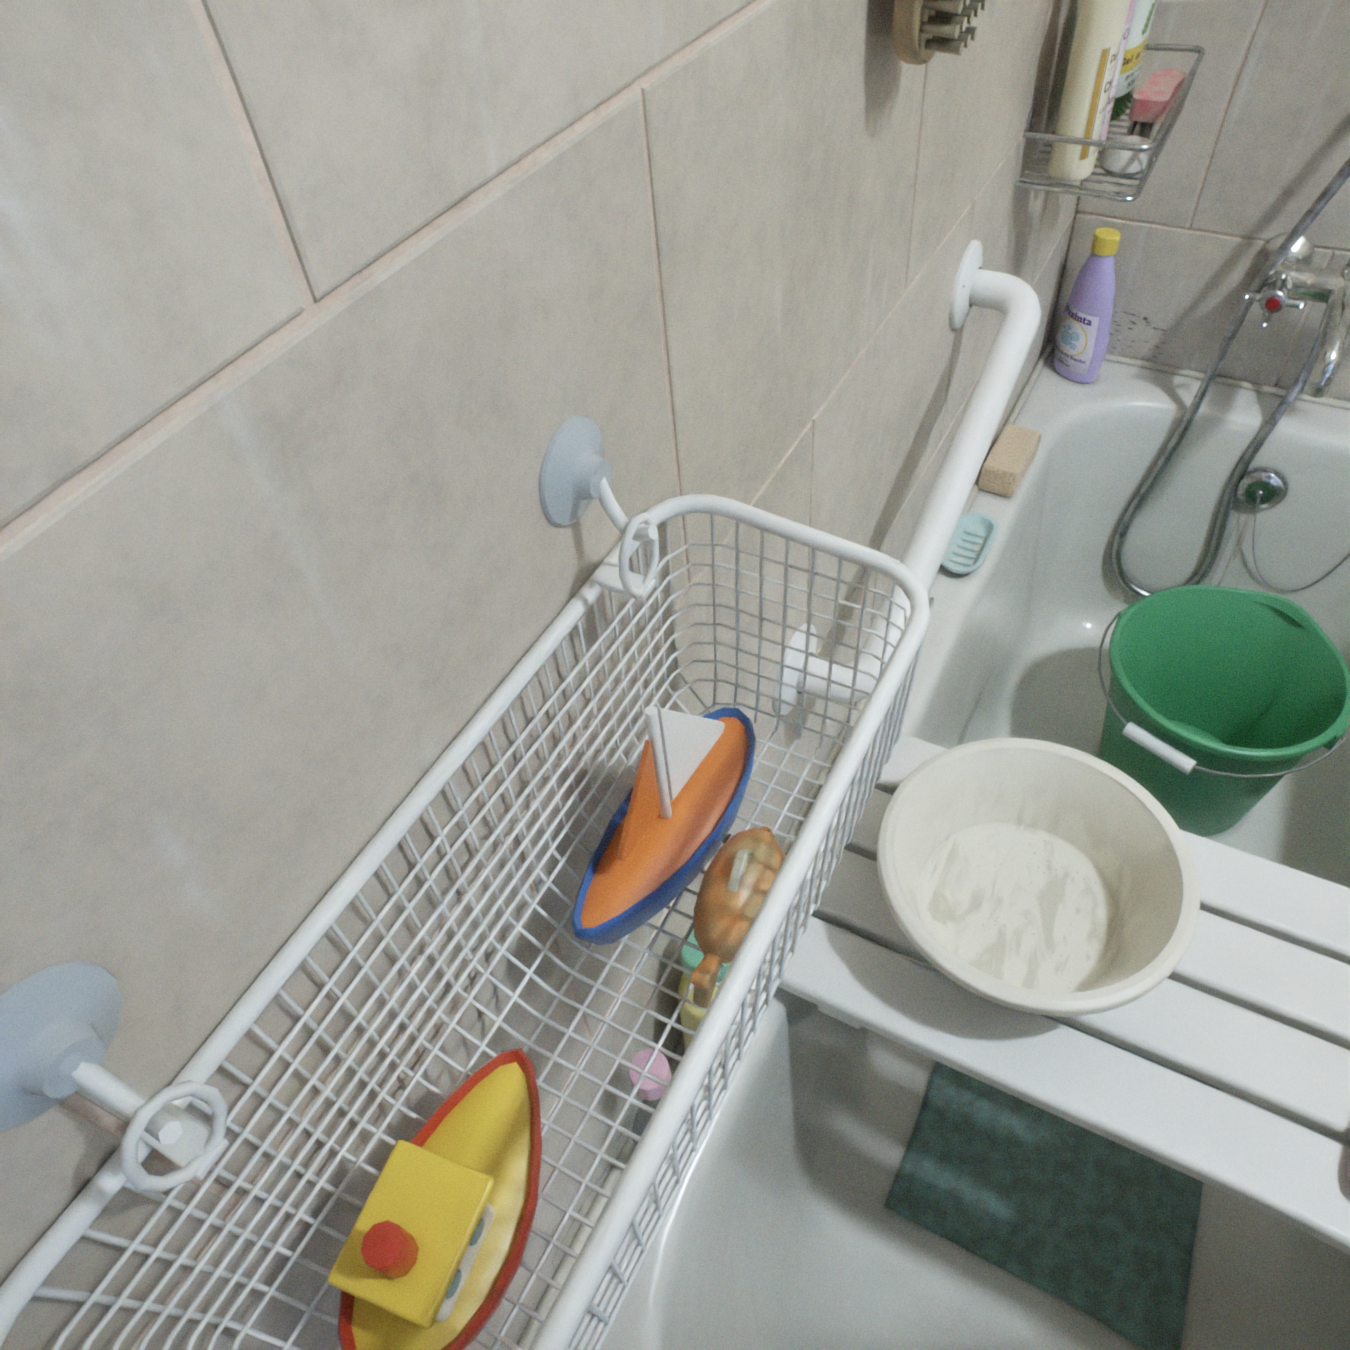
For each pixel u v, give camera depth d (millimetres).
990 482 1276
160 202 213
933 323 849
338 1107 374
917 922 770
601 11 325
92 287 205
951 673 1148
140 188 208
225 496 253
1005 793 900
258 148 231
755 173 462
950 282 858
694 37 380
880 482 859
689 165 407
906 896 801
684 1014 724
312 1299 420
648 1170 285
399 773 358
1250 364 1386
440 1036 451
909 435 900
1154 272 1364
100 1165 285
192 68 210
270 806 304
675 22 365
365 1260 323
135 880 265
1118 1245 1055
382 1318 351
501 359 337
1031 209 1079
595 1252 271
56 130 191
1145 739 1232
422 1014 411
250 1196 341
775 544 658
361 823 348
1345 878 1268
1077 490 1488
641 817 455
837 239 584
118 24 196
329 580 296
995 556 1223
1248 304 1241
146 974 279
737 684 553
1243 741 1441
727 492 554
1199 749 1207
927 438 971
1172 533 1505
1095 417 1410
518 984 509
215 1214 326
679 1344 723
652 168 384
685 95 387
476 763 404
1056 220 1246
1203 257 1320
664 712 434
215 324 235
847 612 902
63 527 216
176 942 286
